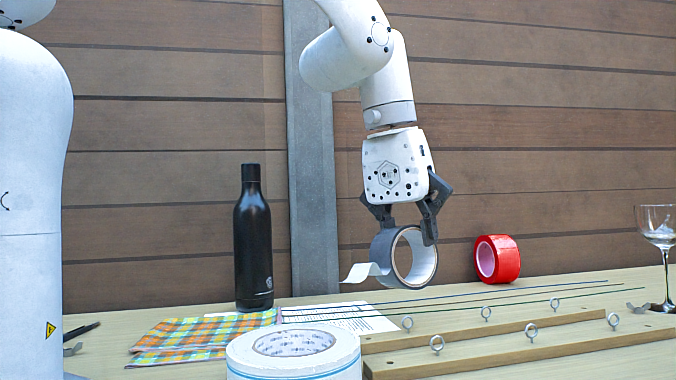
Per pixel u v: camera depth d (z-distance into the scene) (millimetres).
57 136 302
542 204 970
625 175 1029
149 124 792
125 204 774
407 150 521
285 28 833
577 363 407
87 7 780
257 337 391
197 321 613
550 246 969
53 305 297
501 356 411
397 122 528
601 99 1026
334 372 322
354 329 562
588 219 996
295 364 317
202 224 802
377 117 521
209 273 800
